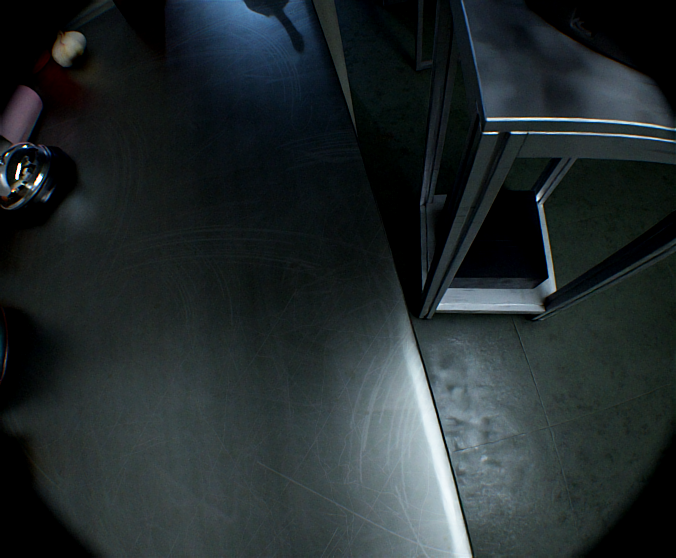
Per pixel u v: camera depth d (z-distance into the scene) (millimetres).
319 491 187
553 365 945
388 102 1350
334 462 191
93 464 214
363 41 1498
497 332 1003
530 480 860
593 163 1120
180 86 321
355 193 245
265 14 338
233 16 348
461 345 1010
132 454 212
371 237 232
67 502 207
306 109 280
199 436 209
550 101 249
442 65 556
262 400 210
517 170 1160
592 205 1073
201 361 225
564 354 949
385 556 171
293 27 321
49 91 381
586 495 817
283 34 320
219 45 333
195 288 243
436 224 986
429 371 1002
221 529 188
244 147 278
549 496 837
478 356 992
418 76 1372
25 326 262
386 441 190
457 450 921
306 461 194
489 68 269
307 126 273
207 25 351
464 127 1252
